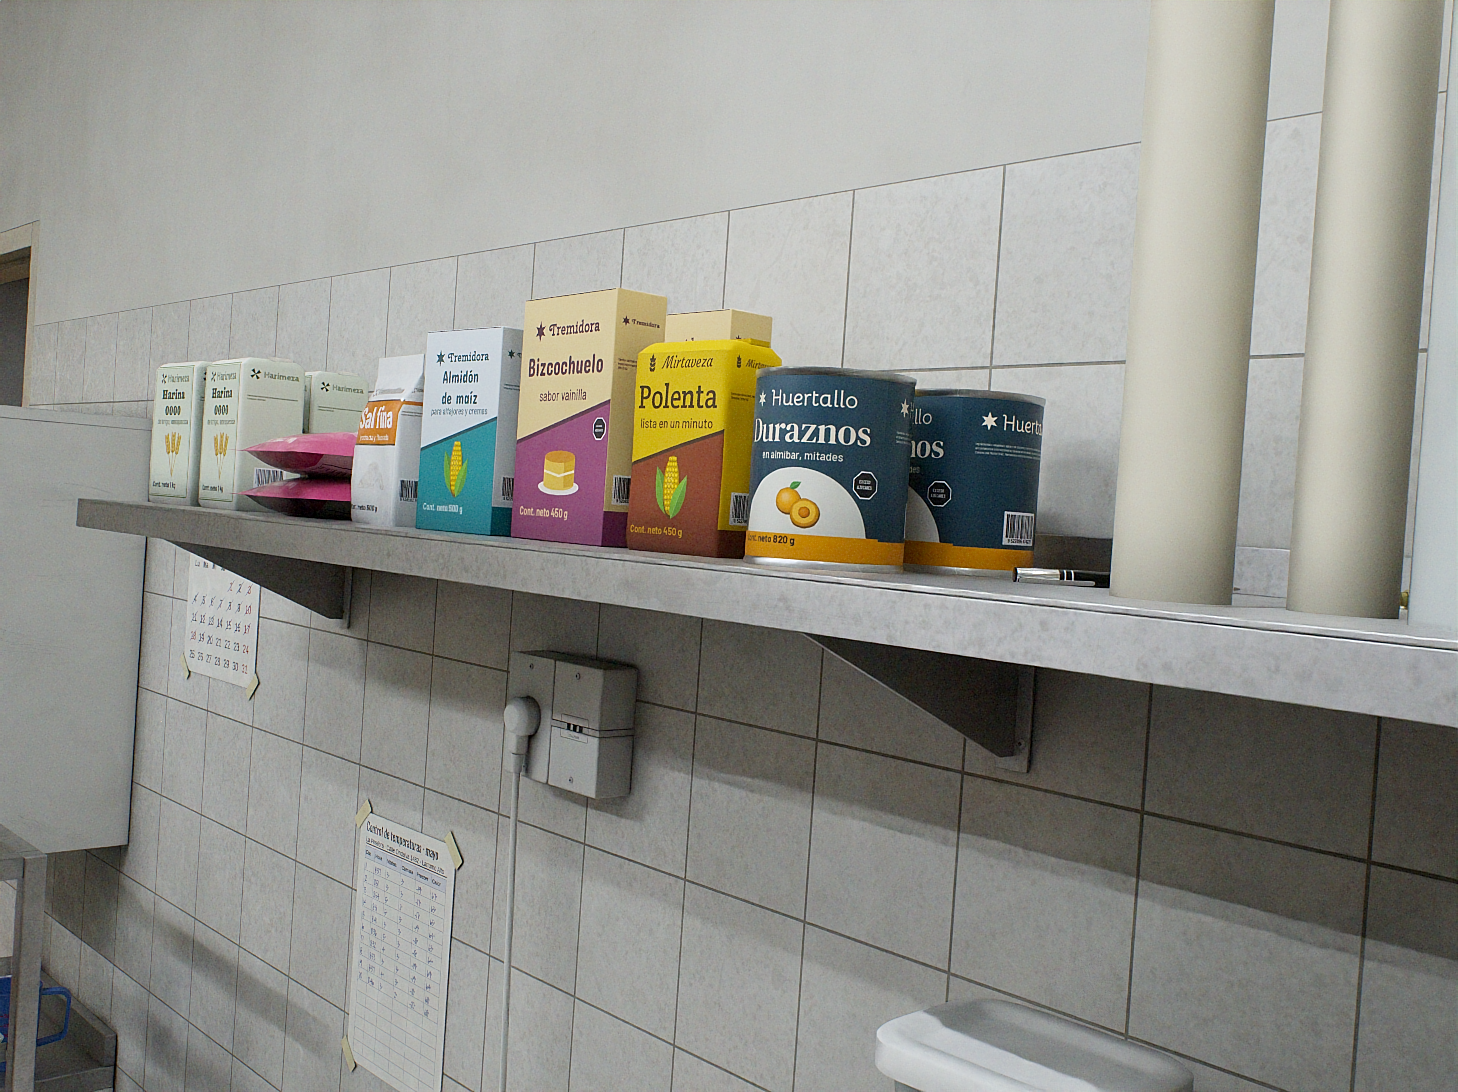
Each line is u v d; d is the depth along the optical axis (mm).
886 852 1111
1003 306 1048
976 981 1043
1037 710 1013
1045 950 1001
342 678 1762
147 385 2266
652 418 976
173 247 2208
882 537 843
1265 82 705
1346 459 671
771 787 1206
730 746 1245
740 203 1261
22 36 2813
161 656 2183
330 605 1747
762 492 852
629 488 1032
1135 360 717
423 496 1189
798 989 1174
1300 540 688
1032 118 1035
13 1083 1626
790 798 1189
